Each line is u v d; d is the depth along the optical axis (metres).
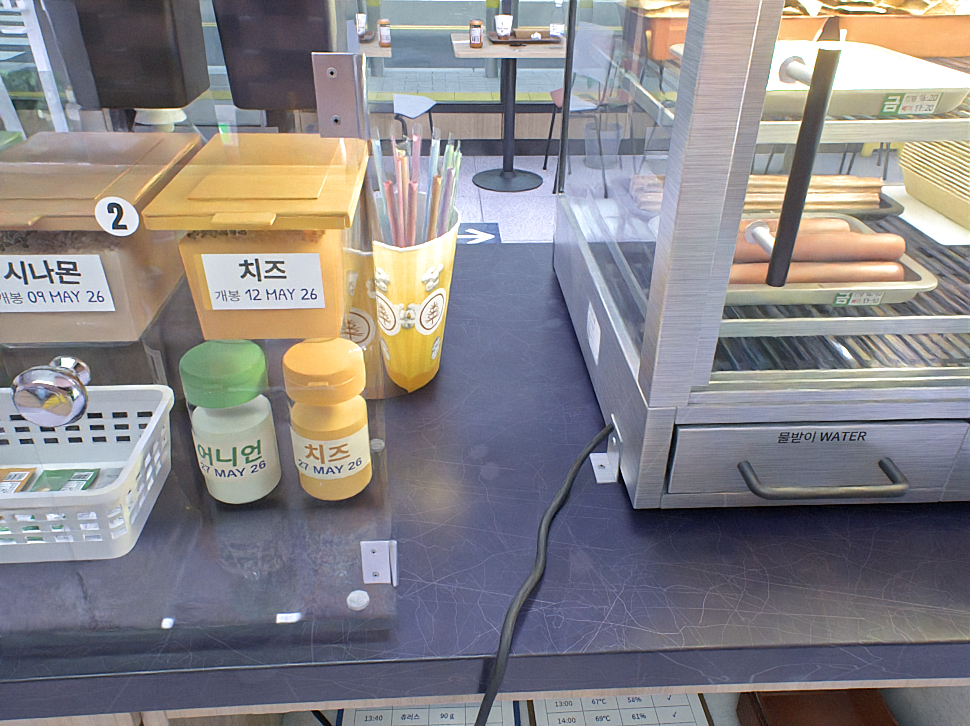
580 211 0.841
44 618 0.530
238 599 0.545
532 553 0.586
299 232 0.448
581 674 0.521
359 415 0.586
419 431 0.719
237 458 0.584
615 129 0.667
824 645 0.520
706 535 0.606
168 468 0.647
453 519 0.617
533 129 4.621
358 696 0.518
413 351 0.746
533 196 4.048
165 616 0.532
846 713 0.880
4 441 0.700
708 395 0.558
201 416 0.588
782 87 0.499
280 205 0.423
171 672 0.495
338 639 0.516
